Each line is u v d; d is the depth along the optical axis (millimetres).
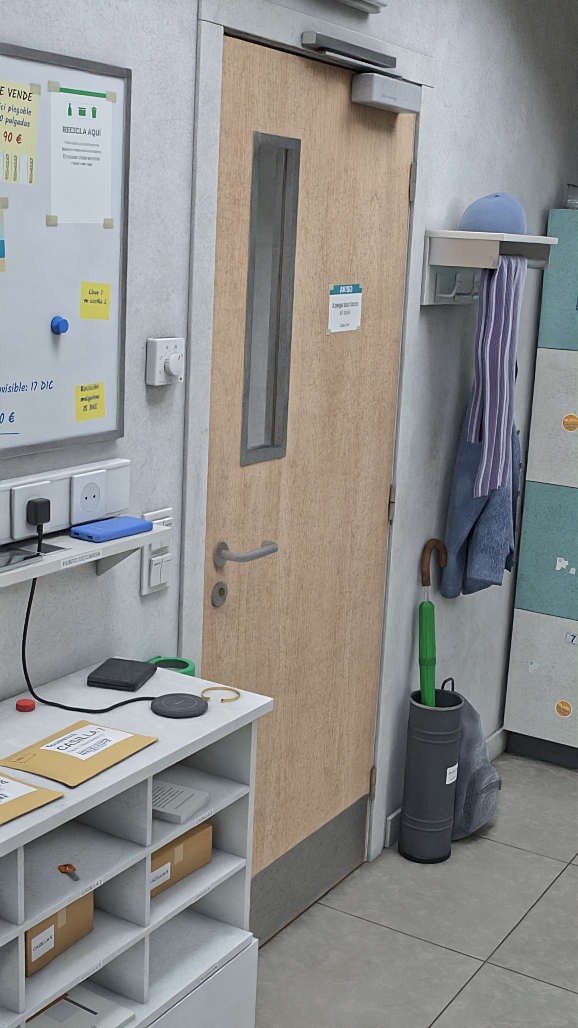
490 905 3231
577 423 3859
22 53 1854
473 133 3300
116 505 2197
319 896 3215
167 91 2187
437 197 3173
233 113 2365
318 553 2923
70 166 1989
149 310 2242
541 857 3501
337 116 2693
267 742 2855
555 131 3807
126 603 2318
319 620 2979
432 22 3004
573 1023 2740
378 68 2729
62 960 1860
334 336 2830
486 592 3898
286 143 2533
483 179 3400
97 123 2027
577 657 3985
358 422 2993
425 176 3071
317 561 2925
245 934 2214
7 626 2050
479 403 3157
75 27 1965
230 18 2290
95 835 1961
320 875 3198
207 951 2155
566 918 3182
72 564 1971
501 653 4103
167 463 2361
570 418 3868
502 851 3527
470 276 3379
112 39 2043
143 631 2378
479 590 3583
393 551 3243
